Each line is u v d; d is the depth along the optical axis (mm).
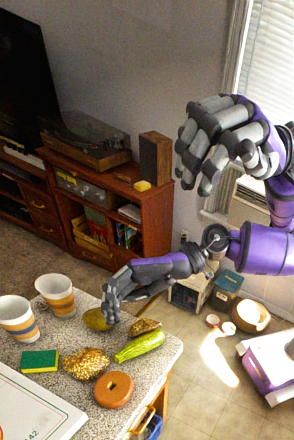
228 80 1383
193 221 2071
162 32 1352
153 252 1983
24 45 1428
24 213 2137
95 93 1672
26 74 1531
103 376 668
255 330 2151
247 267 715
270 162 445
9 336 704
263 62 1311
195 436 1601
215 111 401
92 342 758
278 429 1774
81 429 620
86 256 2061
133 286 747
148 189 1638
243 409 1792
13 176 1845
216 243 681
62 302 720
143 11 1323
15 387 593
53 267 2074
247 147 365
